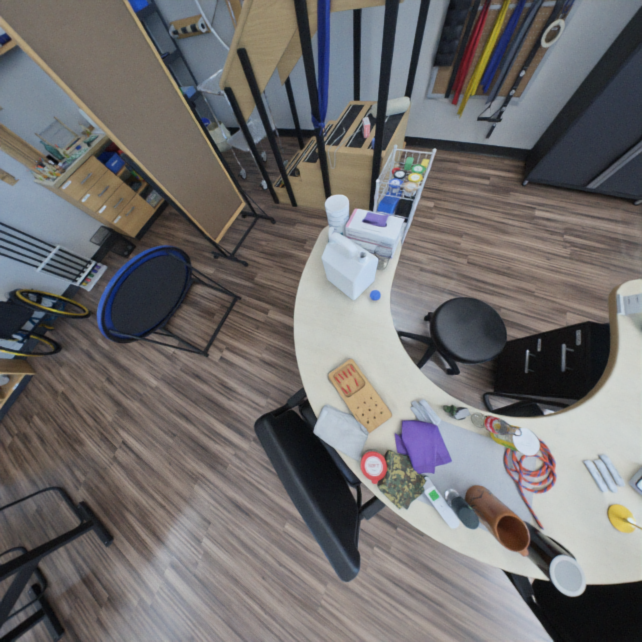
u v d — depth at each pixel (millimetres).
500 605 926
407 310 1527
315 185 1756
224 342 1705
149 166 1106
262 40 969
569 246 1474
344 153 1373
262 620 1057
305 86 2013
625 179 1368
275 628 1036
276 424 668
